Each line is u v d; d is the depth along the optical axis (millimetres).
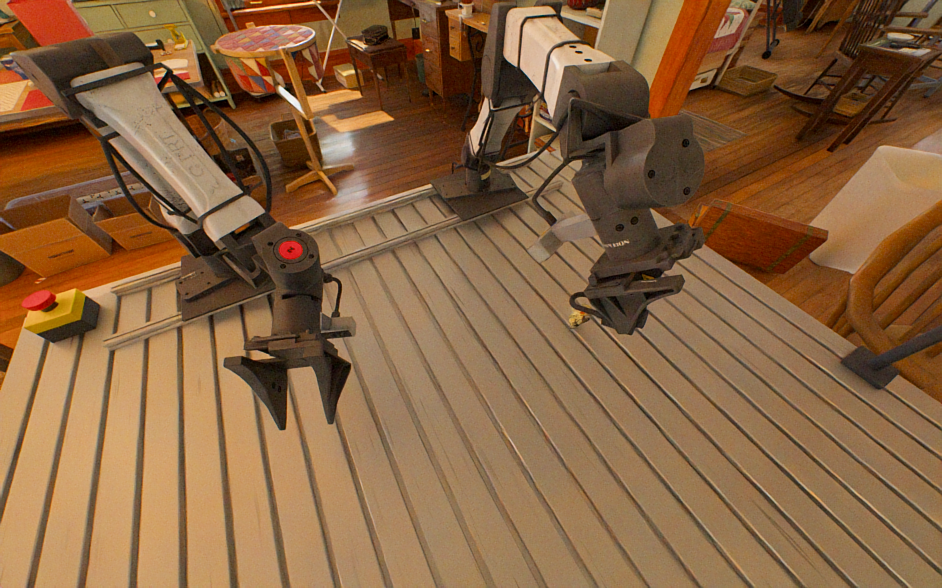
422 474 475
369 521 450
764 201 2139
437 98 3195
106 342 591
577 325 610
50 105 1336
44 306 579
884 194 1461
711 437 506
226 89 2937
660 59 1662
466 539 428
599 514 450
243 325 647
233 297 647
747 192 2202
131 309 663
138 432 514
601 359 589
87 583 402
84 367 583
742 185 2253
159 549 422
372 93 3278
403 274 720
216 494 460
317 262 378
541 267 748
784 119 2881
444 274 719
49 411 534
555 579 403
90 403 542
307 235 378
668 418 523
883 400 540
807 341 610
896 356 530
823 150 2544
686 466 480
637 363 588
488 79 503
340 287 520
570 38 365
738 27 2851
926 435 506
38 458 490
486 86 518
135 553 426
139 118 342
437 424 519
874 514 449
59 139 2704
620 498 456
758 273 1744
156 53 1750
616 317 405
